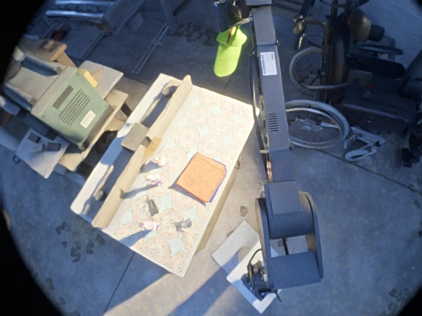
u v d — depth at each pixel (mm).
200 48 2398
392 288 1396
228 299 1418
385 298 1370
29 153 1019
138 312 1374
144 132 869
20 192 1721
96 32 2587
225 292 1438
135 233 792
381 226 1596
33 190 1733
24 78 853
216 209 1270
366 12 2733
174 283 1461
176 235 790
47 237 1569
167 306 1396
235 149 930
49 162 998
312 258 291
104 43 2486
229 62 732
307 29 2534
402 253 1500
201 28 2544
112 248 1554
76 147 1097
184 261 752
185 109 1019
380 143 1483
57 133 980
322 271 278
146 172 893
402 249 1513
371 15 2708
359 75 1112
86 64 1268
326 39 1018
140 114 1011
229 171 892
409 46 2468
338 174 1782
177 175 885
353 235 1578
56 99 815
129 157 904
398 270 1449
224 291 1440
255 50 338
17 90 782
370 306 1356
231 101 1027
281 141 312
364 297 1388
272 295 698
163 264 749
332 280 1452
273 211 286
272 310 1383
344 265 1491
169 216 818
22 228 1585
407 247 1516
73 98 895
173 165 903
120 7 1669
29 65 887
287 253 379
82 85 916
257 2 315
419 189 1708
